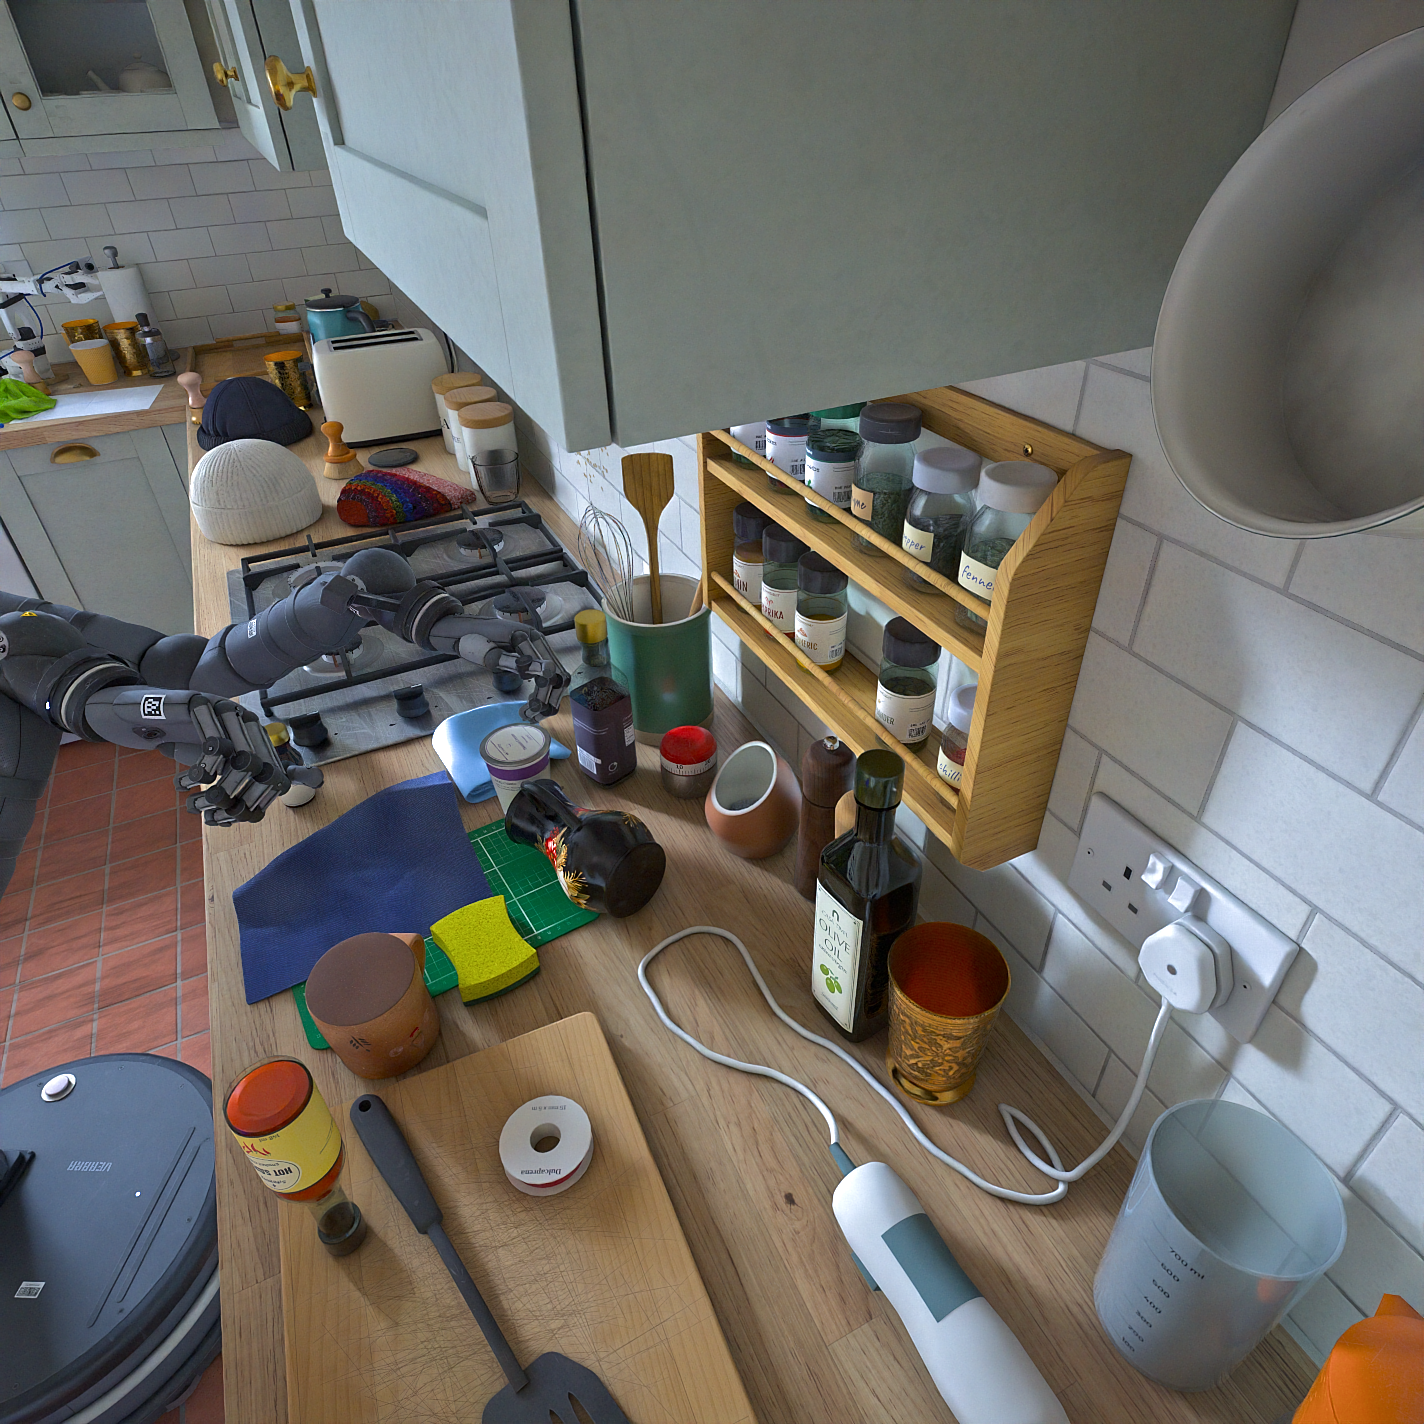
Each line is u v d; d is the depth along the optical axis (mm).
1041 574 519
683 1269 594
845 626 798
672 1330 566
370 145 586
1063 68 345
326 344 1882
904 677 726
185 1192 1313
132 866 2223
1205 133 389
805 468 715
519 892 888
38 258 2416
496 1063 719
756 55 296
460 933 813
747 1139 684
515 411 1784
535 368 346
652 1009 779
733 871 907
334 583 816
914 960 709
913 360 383
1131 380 490
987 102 339
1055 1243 619
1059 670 574
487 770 999
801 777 1018
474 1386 545
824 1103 705
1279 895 496
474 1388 544
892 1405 548
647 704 1038
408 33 414
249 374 2260
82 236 2432
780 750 1055
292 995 801
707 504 875
